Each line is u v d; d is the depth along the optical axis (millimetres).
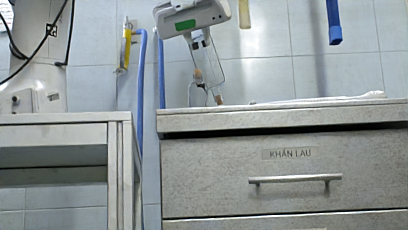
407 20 1808
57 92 1199
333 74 1773
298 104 1178
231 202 1161
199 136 1350
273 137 1193
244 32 1814
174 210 1159
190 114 1178
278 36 1808
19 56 1192
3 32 1832
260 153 1185
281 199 1160
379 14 1820
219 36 1812
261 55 1793
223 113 1177
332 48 1794
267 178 1127
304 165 1176
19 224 1677
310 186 1165
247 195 1163
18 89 1169
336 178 1126
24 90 1163
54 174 1347
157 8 1736
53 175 1346
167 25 1594
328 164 1176
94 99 1769
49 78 1194
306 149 1184
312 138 1190
